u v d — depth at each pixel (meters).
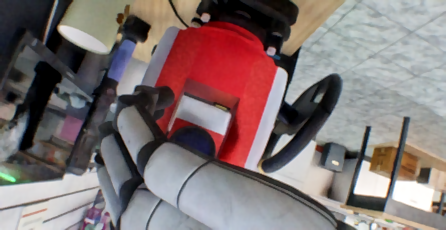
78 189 1.316
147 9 0.561
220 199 0.124
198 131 0.327
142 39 0.621
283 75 0.386
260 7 0.389
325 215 0.119
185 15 0.538
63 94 0.562
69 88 0.580
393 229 4.100
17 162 0.461
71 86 0.586
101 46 0.514
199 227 0.131
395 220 2.162
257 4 0.388
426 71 1.624
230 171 0.132
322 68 2.150
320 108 0.491
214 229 0.128
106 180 0.202
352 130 3.280
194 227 0.131
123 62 0.608
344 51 1.814
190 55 0.370
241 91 0.374
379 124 2.785
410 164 2.568
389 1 1.234
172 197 0.132
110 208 0.184
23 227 0.817
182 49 0.370
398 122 2.549
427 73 1.639
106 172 0.208
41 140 0.530
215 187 0.126
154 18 0.591
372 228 3.943
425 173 2.795
